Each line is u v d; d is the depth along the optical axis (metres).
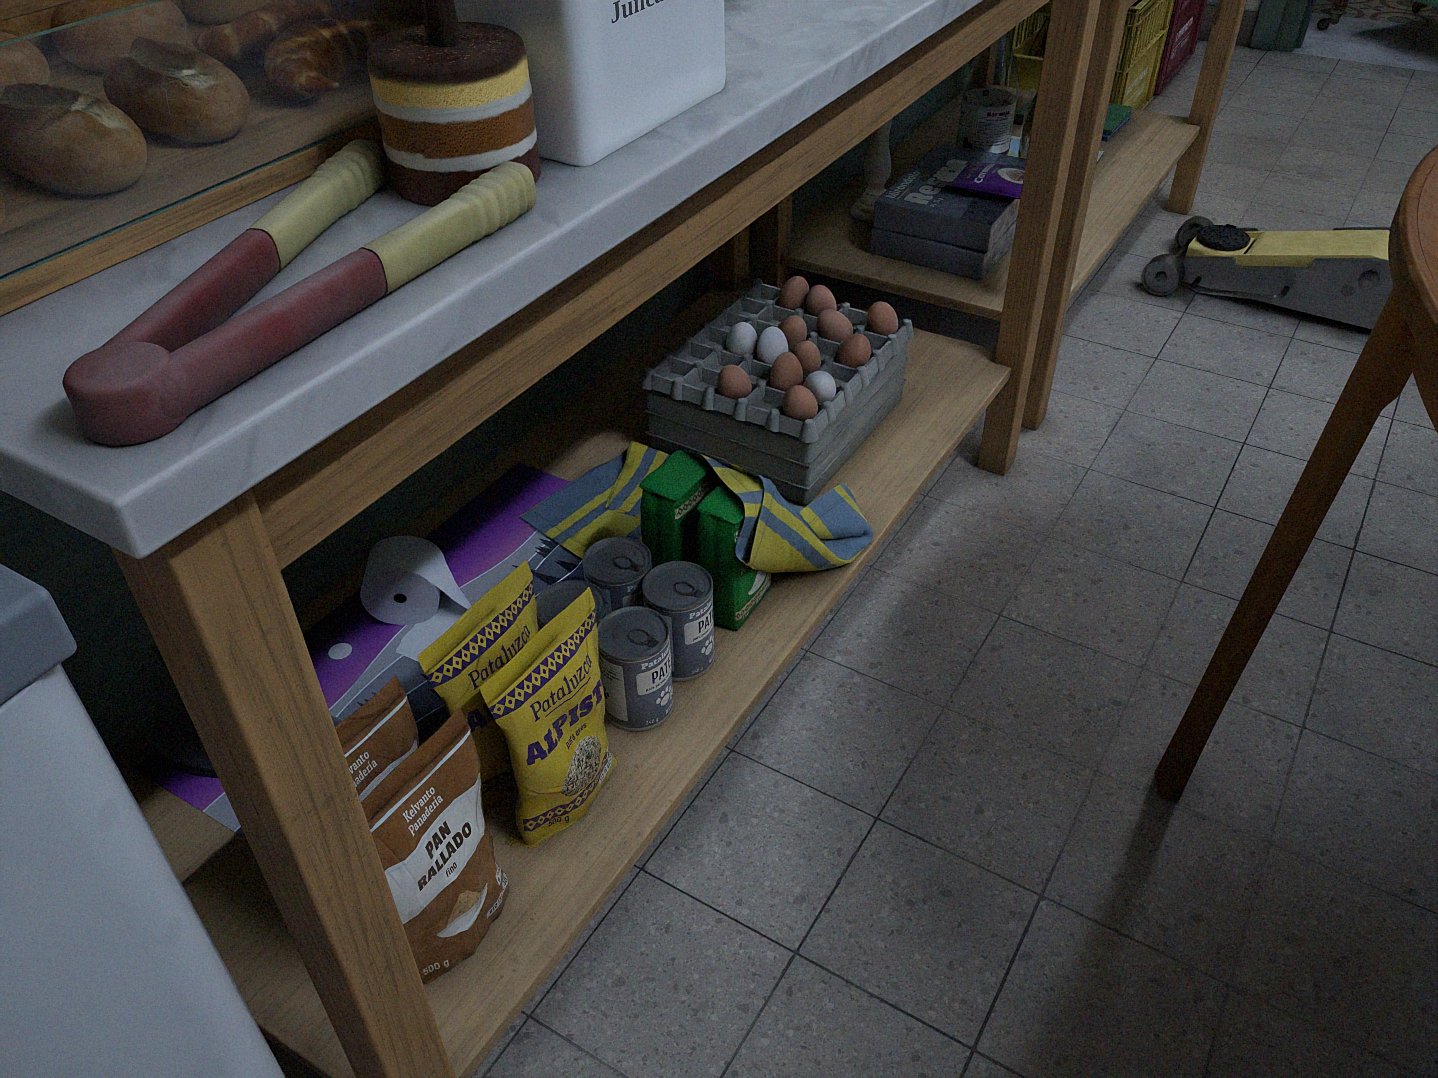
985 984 1.193
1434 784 1.385
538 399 1.692
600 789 1.141
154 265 0.588
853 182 2.287
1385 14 3.747
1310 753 1.422
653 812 1.121
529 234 0.612
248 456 0.483
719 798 1.377
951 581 1.671
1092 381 2.082
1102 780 1.393
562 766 1.046
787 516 1.284
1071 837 1.330
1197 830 1.337
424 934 0.948
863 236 2.099
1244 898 1.268
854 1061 1.133
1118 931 1.238
